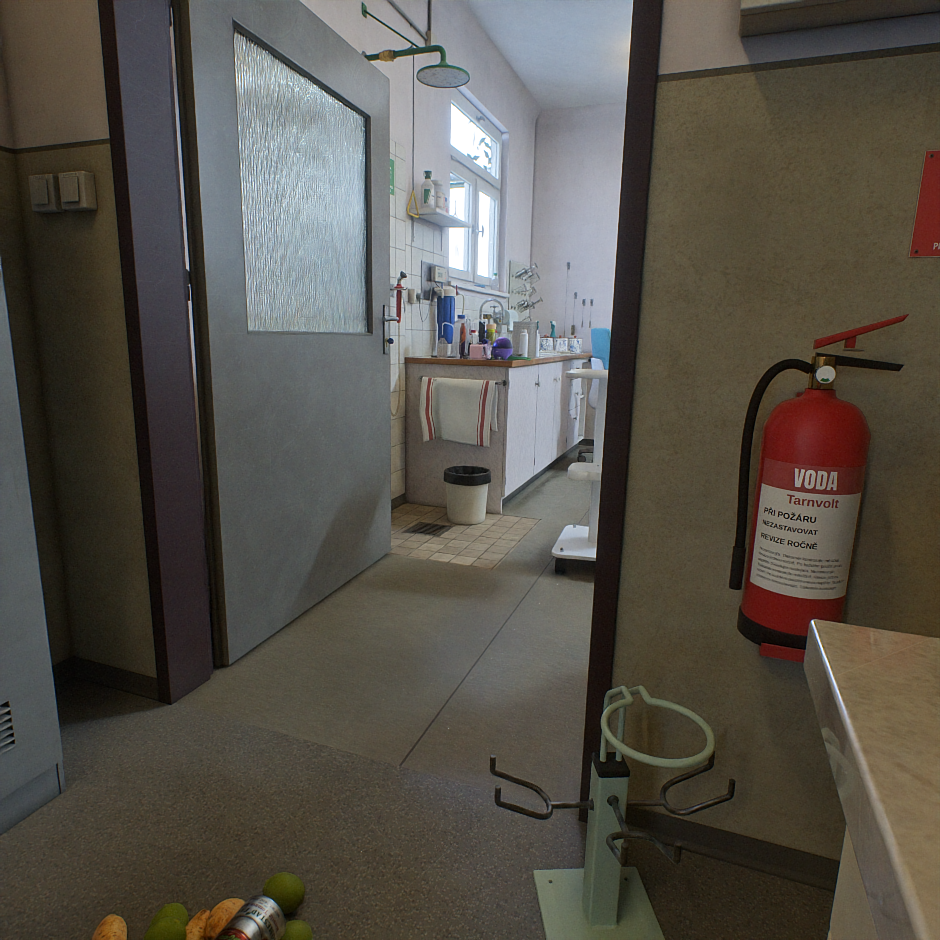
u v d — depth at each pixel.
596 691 1.267
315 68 2.060
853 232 0.984
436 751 1.548
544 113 5.534
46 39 1.462
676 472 1.145
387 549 2.911
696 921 1.111
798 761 1.164
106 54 1.397
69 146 1.497
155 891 1.147
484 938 1.071
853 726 0.223
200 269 1.677
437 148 3.797
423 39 3.502
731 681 1.180
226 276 1.752
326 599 2.414
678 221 1.068
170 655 1.695
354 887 1.164
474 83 4.235
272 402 1.998
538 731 1.635
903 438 1.011
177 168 1.586
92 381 1.612
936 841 0.172
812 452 0.909
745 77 0.996
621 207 1.084
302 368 2.138
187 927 1.020
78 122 1.474
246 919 0.957
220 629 1.893
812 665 0.292
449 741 1.587
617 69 4.630
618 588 1.224
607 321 5.713
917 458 1.010
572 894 1.152
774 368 0.965
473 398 3.456
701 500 1.139
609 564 1.209
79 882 1.162
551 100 5.265
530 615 2.314
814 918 1.121
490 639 2.124
